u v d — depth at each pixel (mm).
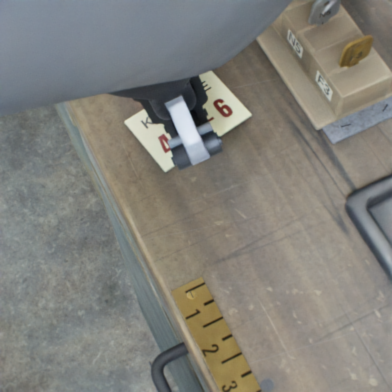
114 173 493
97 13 95
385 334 442
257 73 525
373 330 443
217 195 484
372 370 432
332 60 487
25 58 93
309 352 438
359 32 497
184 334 448
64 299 1409
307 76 514
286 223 474
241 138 502
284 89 518
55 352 1365
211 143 357
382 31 538
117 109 514
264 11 144
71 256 1446
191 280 459
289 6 508
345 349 438
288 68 519
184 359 696
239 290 455
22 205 1497
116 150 500
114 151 500
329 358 436
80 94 120
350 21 501
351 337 441
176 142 370
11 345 1372
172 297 455
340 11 505
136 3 100
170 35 116
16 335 1380
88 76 112
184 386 955
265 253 466
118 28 102
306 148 498
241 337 443
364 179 487
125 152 499
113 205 693
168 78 143
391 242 462
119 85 127
